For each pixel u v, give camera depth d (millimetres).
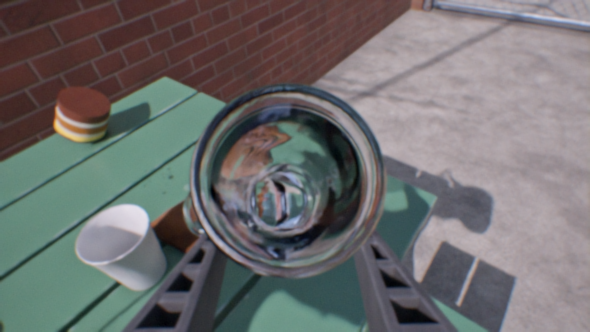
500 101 1838
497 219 1276
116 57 1069
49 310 399
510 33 2452
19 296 415
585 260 1130
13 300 412
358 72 2193
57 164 602
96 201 526
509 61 2152
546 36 2373
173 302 74
